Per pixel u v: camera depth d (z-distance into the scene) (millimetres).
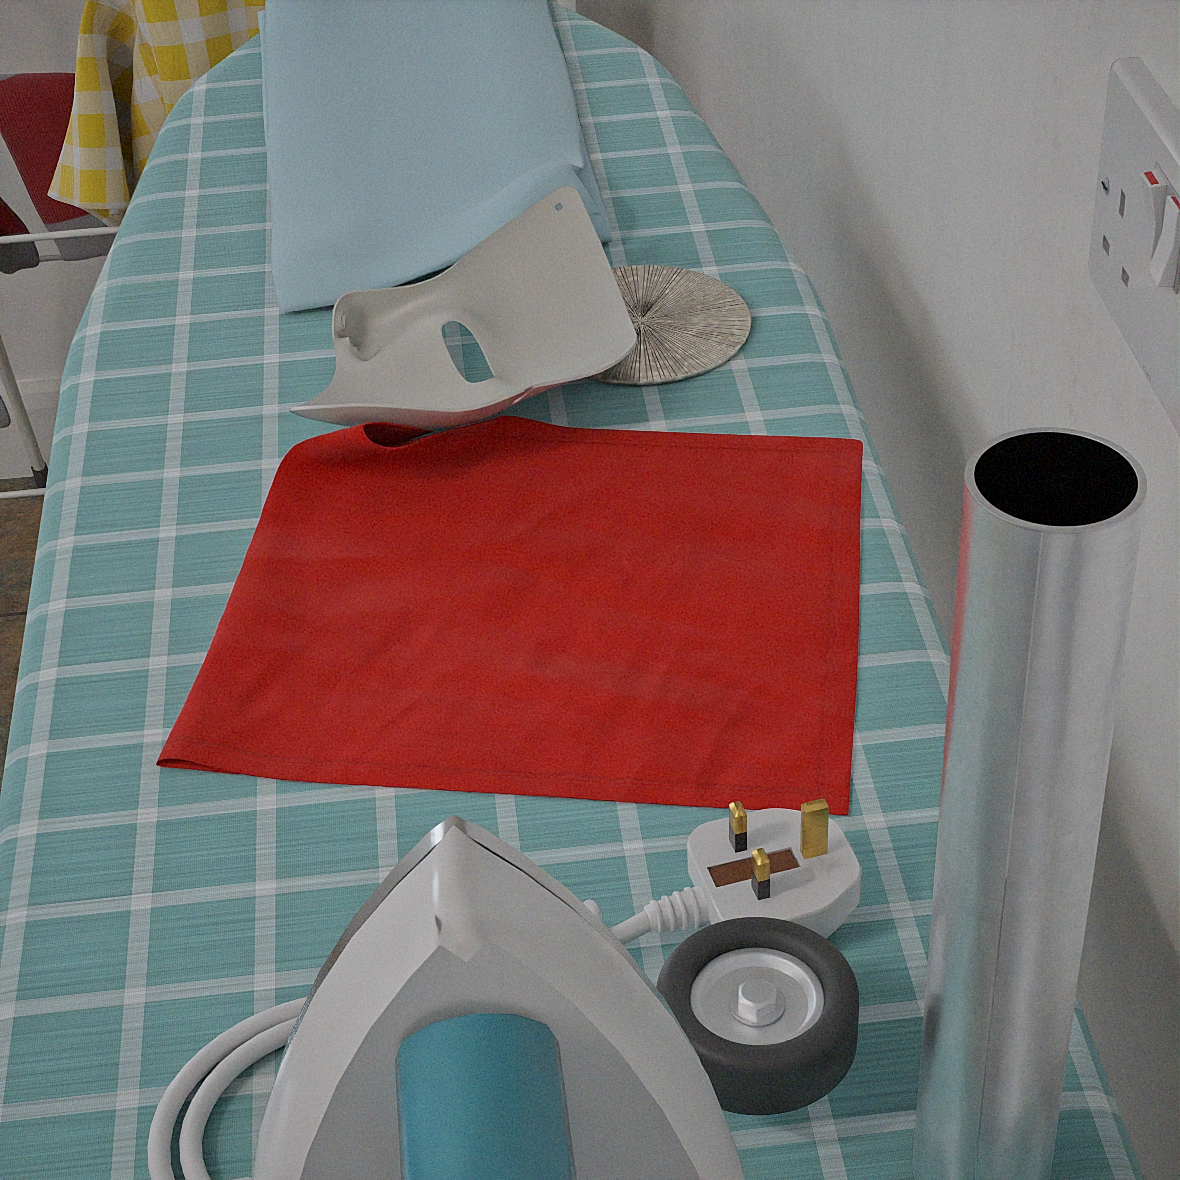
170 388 993
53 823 775
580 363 958
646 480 920
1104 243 768
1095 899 898
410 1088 412
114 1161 660
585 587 866
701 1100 459
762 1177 646
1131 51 745
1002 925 552
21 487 2461
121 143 1851
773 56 1482
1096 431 831
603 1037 428
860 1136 656
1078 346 843
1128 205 736
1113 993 886
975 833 538
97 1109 675
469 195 1104
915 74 1069
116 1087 682
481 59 1224
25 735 814
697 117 1189
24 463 2465
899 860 744
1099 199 767
